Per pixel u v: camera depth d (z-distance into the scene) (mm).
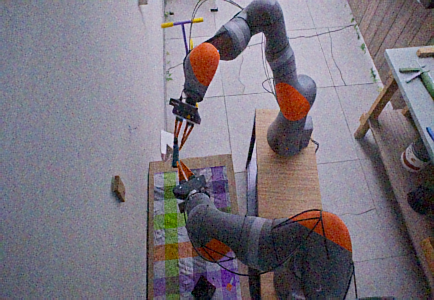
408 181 2301
